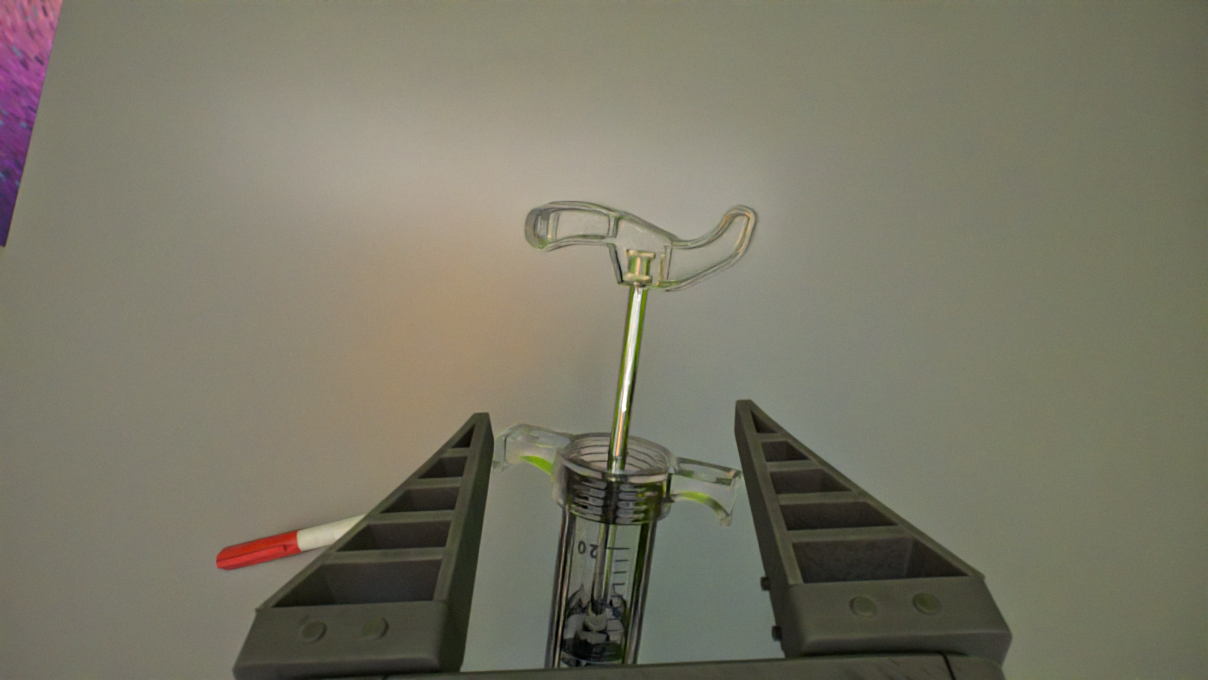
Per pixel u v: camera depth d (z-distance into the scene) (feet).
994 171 1.294
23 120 1.274
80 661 1.336
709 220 1.295
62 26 1.266
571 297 1.302
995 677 0.401
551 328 1.305
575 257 1.298
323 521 1.324
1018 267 1.305
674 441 1.319
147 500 1.319
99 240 1.289
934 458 1.325
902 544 0.506
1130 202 1.299
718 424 1.318
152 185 1.284
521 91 1.279
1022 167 1.294
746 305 1.305
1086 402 1.321
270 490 1.319
